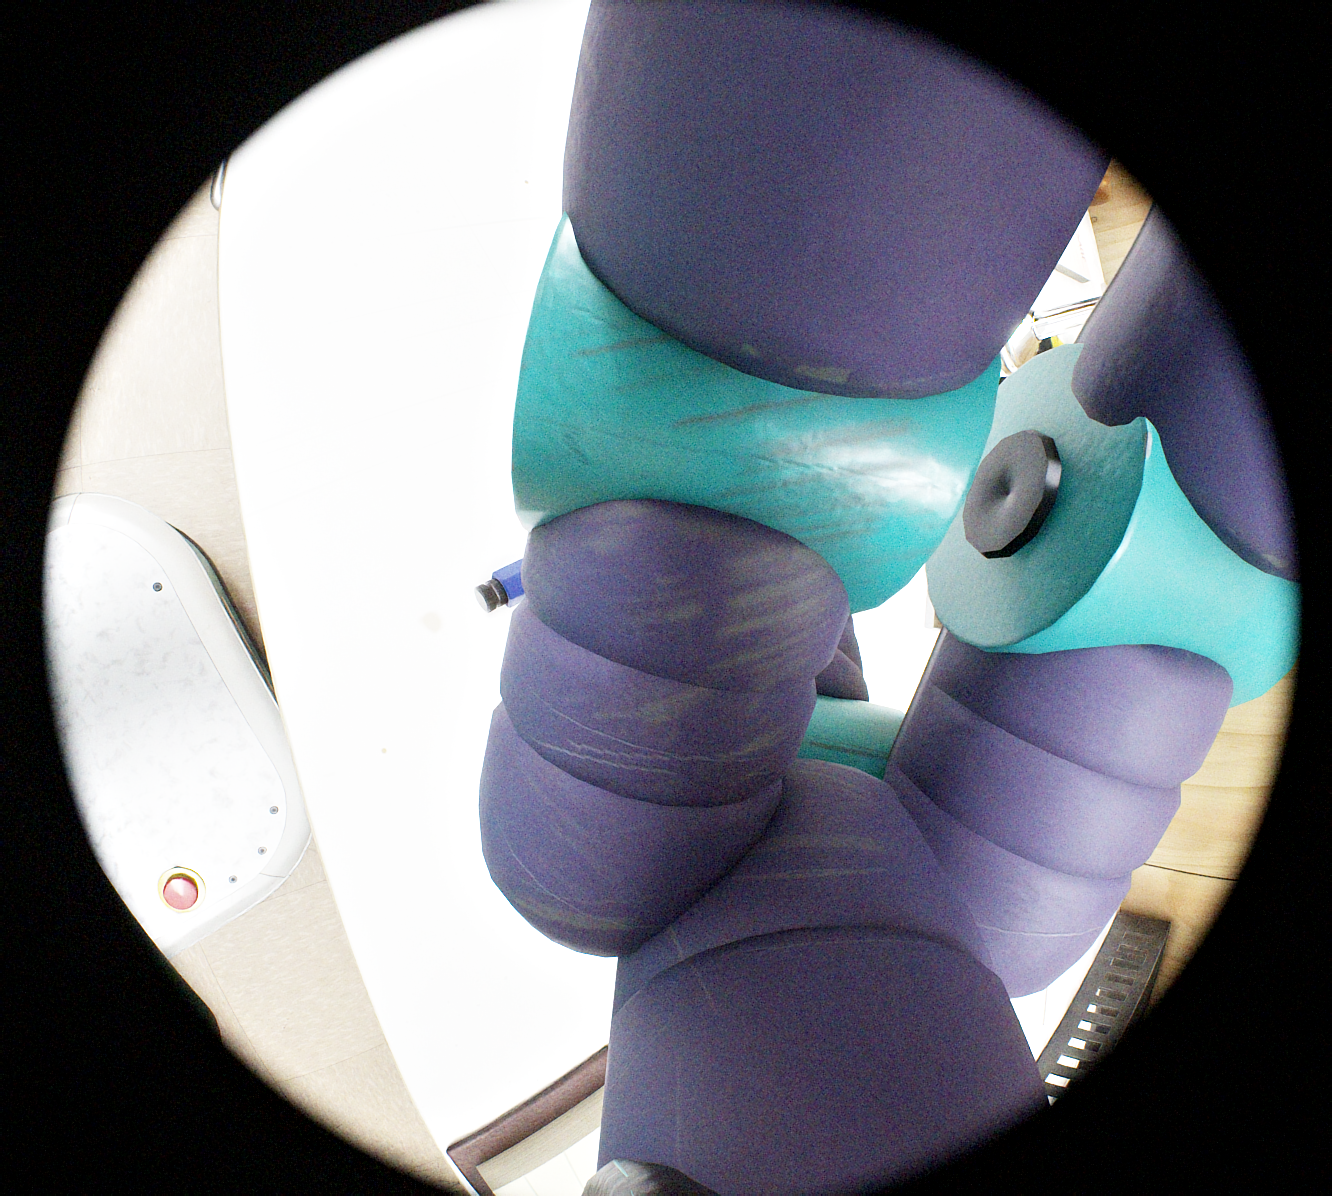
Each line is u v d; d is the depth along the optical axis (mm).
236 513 657
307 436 89
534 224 113
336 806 92
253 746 480
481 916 108
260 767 484
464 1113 104
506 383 111
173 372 601
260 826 481
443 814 104
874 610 194
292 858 502
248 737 478
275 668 87
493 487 110
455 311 104
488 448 109
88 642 393
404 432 99
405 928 99
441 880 103
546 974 117
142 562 423
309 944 702
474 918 107
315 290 88
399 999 97
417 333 100
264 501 85
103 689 401
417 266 99
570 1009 121
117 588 410
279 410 86
